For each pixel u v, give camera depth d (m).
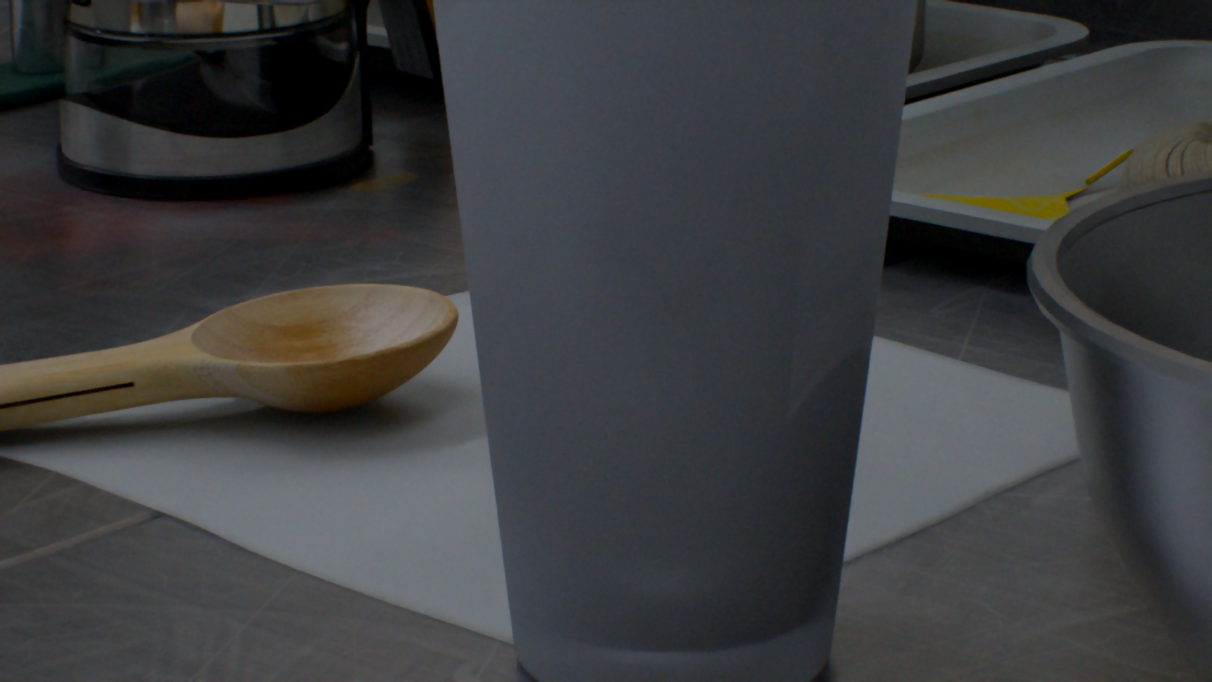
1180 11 1.058
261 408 0.718
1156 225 0.558
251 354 0.723
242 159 0.909
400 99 1.040
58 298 0.809
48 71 1.058
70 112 0.924
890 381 0.734
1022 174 0.916
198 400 0.723
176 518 0.647
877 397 0.722
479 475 0.672
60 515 0.649
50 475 0.674
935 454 0.682
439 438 0.696
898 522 0.641
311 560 0.622
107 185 0.915
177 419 0.710
